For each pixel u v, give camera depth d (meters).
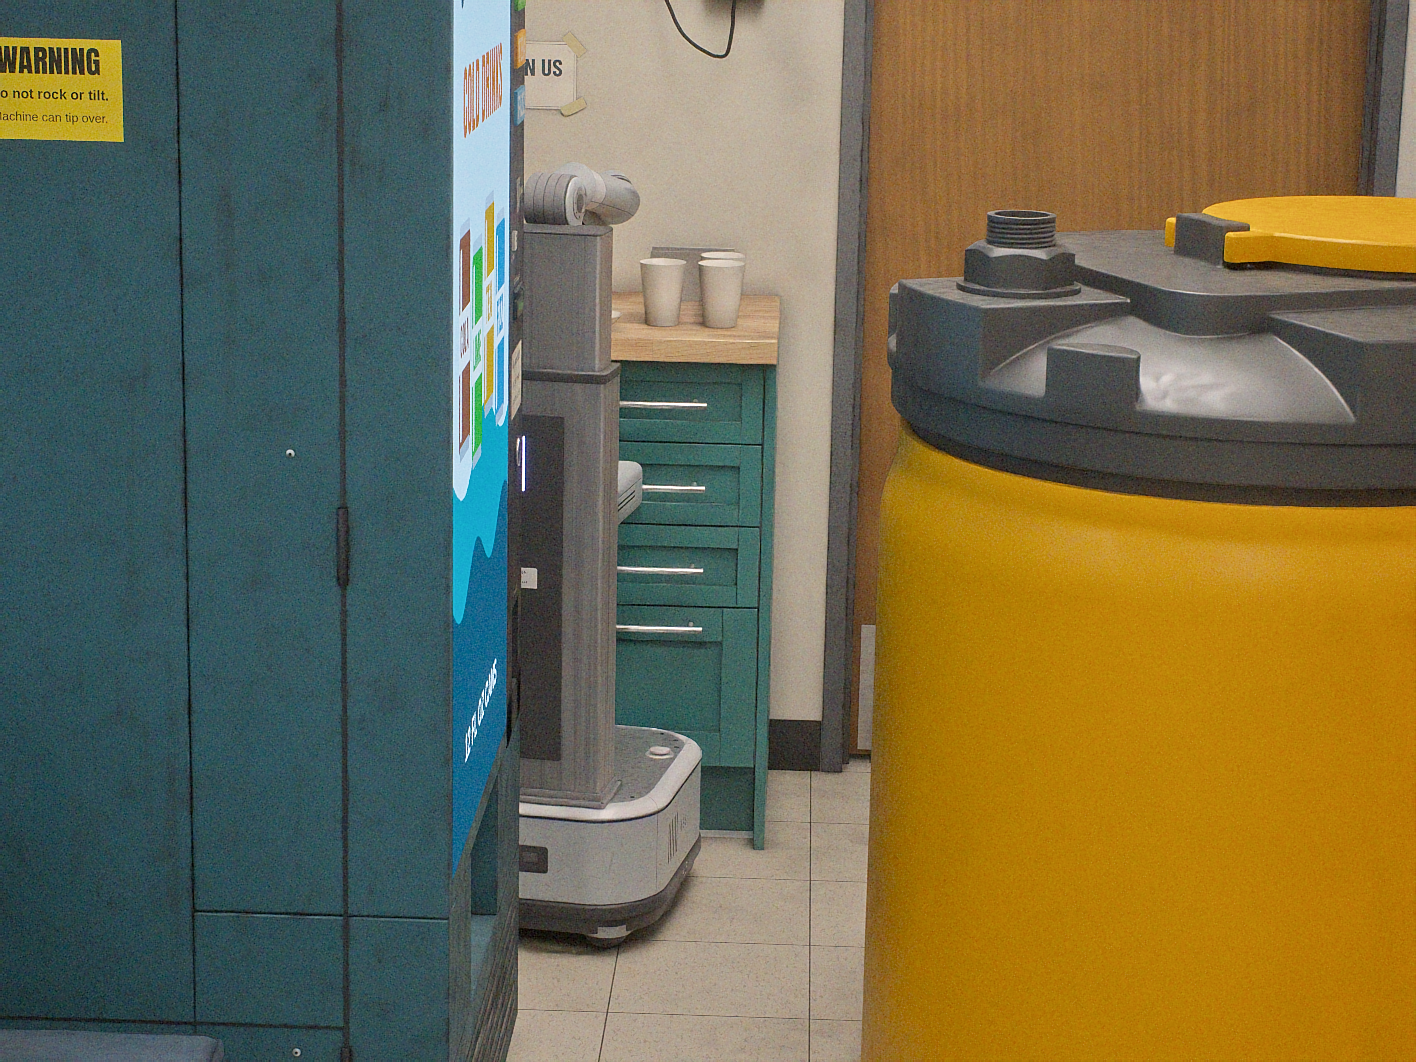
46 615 3.426
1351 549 3.536
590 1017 4.506
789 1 5.378
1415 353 3.473
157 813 3.475
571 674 4.665
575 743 4.688
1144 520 3.573
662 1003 4.565
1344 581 3.531
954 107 5.485
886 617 3.945
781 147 5.437
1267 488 3.538
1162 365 3.577
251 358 3.349
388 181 3.298
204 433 3.371
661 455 5.102
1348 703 3.558
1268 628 3.538
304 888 3.489
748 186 5.456
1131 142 5.487
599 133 5.444
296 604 3.412
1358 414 3.480
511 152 3.968
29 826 3.485
